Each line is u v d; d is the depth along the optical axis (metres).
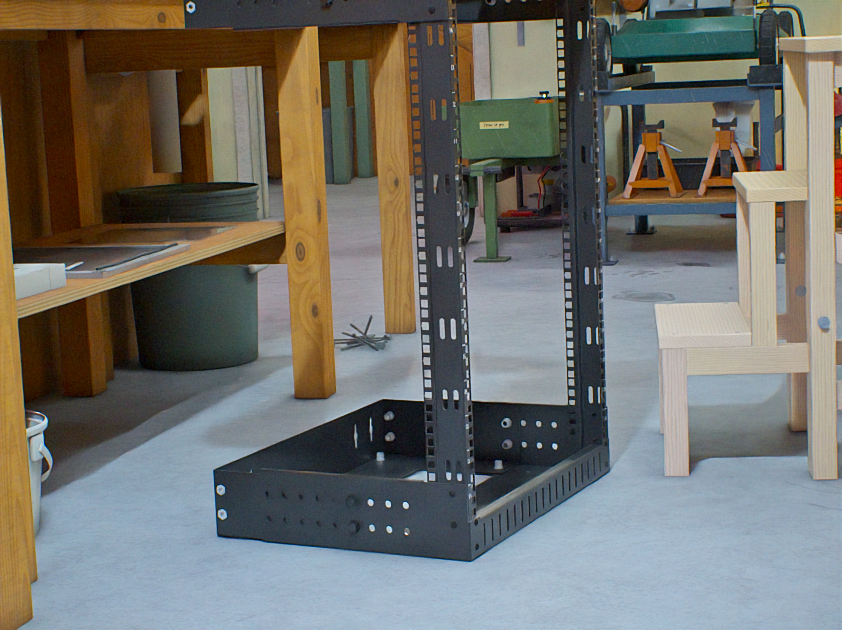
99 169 3.769
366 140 9.062
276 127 9.285
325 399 3.369
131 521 2.544
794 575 2.155
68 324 3.490
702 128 6.530
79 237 3.256
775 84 4.953
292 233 3.338
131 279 2.699
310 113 3.293
